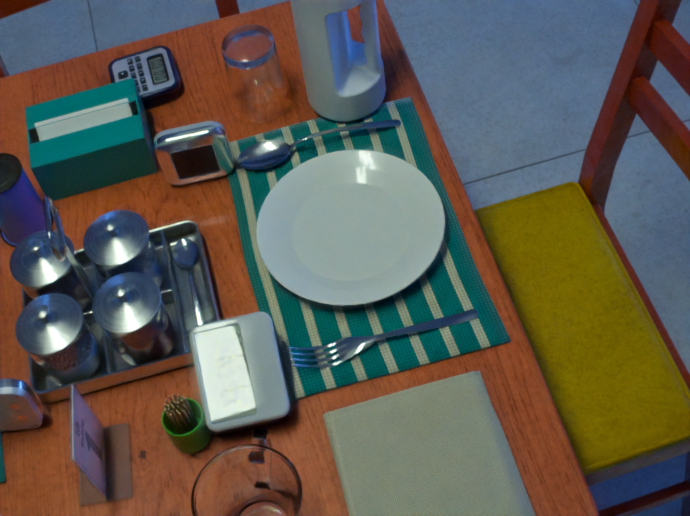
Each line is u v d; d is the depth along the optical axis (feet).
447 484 2.917
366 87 3.607
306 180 3.527
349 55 3.653
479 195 6.551
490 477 2.915
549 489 2.894
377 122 3.672
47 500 3.028
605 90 6.940
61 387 3.144
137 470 3.056
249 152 3.669
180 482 3.021
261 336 3.061
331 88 3.571
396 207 3.455
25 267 3.185
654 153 6.600
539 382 3.085
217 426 2.994
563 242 4.490
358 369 3.161
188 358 3.191
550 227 4.544
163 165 3.535
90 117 3.637
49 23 7.903
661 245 6.202
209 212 3.573
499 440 2.976
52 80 4.025
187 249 3.469
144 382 3.222
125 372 3.163
